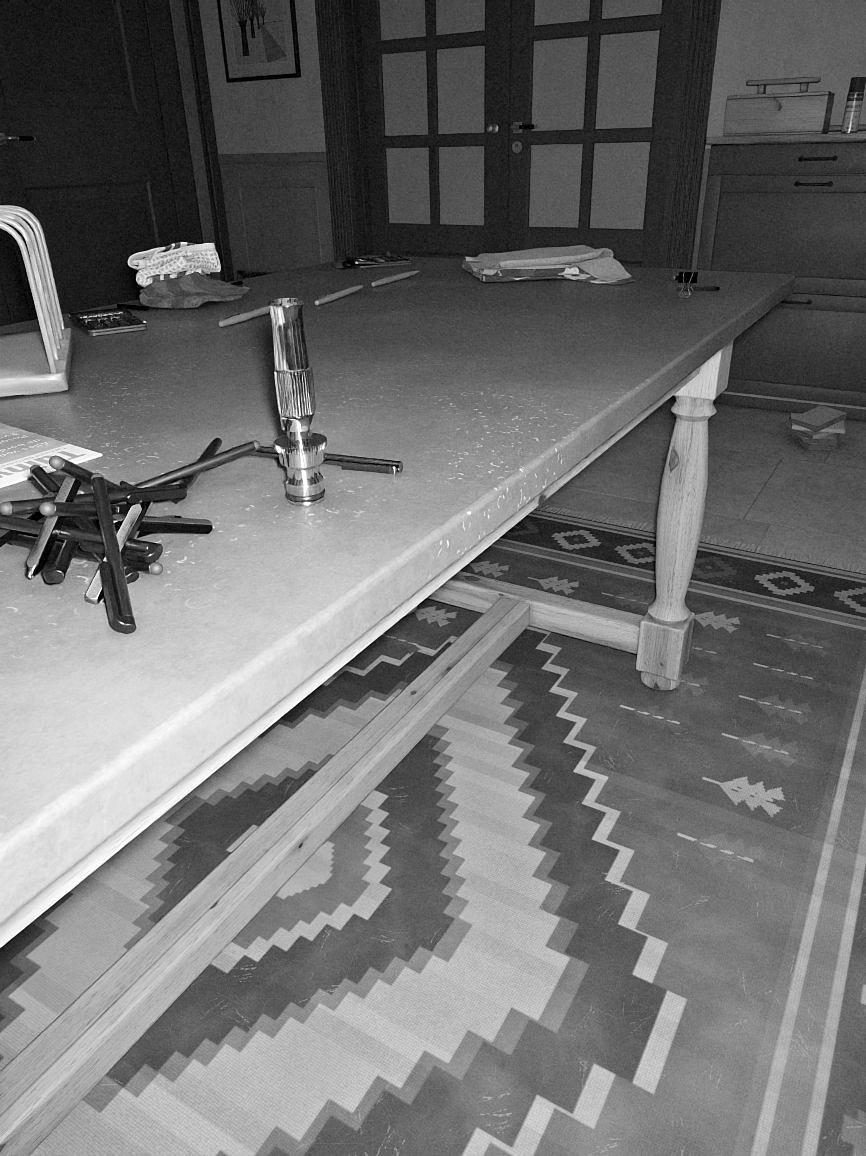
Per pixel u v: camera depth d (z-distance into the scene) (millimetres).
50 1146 915
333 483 549
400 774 1446
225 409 713
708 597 1983
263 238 4611
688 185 3393
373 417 682
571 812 1355
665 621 1569
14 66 3506
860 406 3155
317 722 1582
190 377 818
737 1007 1044
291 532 480
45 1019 1050
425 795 1398
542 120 3726
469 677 1533
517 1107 941
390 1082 969
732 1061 983
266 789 1419
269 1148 908
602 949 1123
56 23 3619
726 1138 907
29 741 313
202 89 4351
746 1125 918
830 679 1672
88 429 670
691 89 3251
